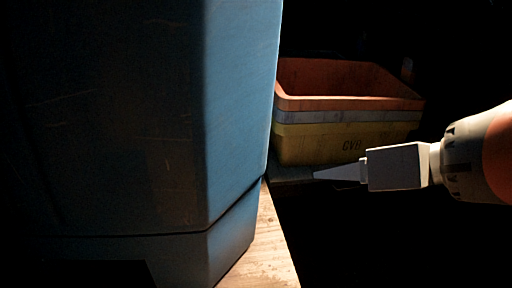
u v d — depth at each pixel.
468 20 6.071
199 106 0.365
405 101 0.934
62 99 0.312
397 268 1.334
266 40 0.441
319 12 8.445
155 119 0.358
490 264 1.302
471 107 3.189
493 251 1.380
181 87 0.344
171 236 0.488
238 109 0.442
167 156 0.391
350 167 0.402
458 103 3.244
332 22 3.743
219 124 0.412
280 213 1.651
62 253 0.462
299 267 1.356
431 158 0.330
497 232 1.517
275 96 0.883
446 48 6.851
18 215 0.397
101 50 0.295
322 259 1.402
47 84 0.296
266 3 0.403
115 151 0.369
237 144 0.477
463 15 4.007
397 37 6.698
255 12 0.388
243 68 0.415
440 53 5.996
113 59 0.305
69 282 0.576
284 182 0.969
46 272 0.485
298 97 0.856
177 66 0.329
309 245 1.470
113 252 0.483
